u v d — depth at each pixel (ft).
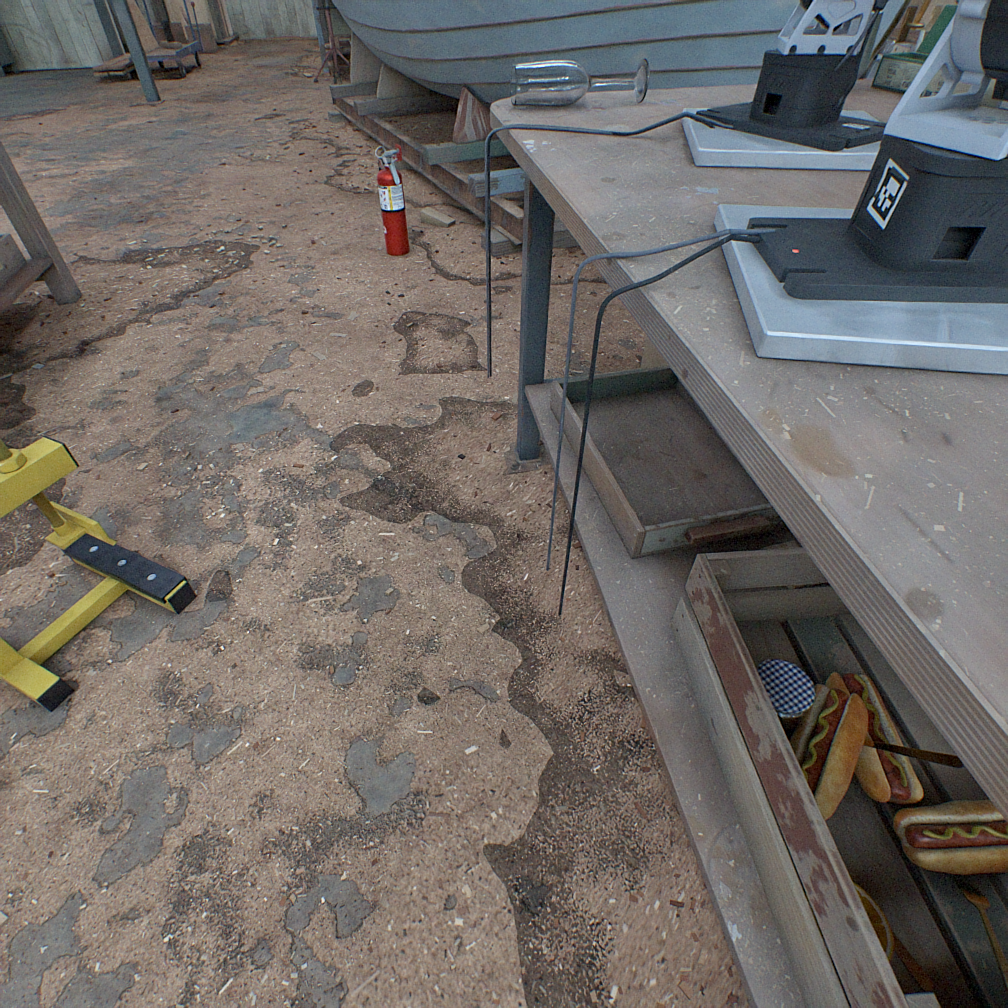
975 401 1.018
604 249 1.604
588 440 3.368
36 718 3.213
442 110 15.206
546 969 2.387
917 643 0.697
